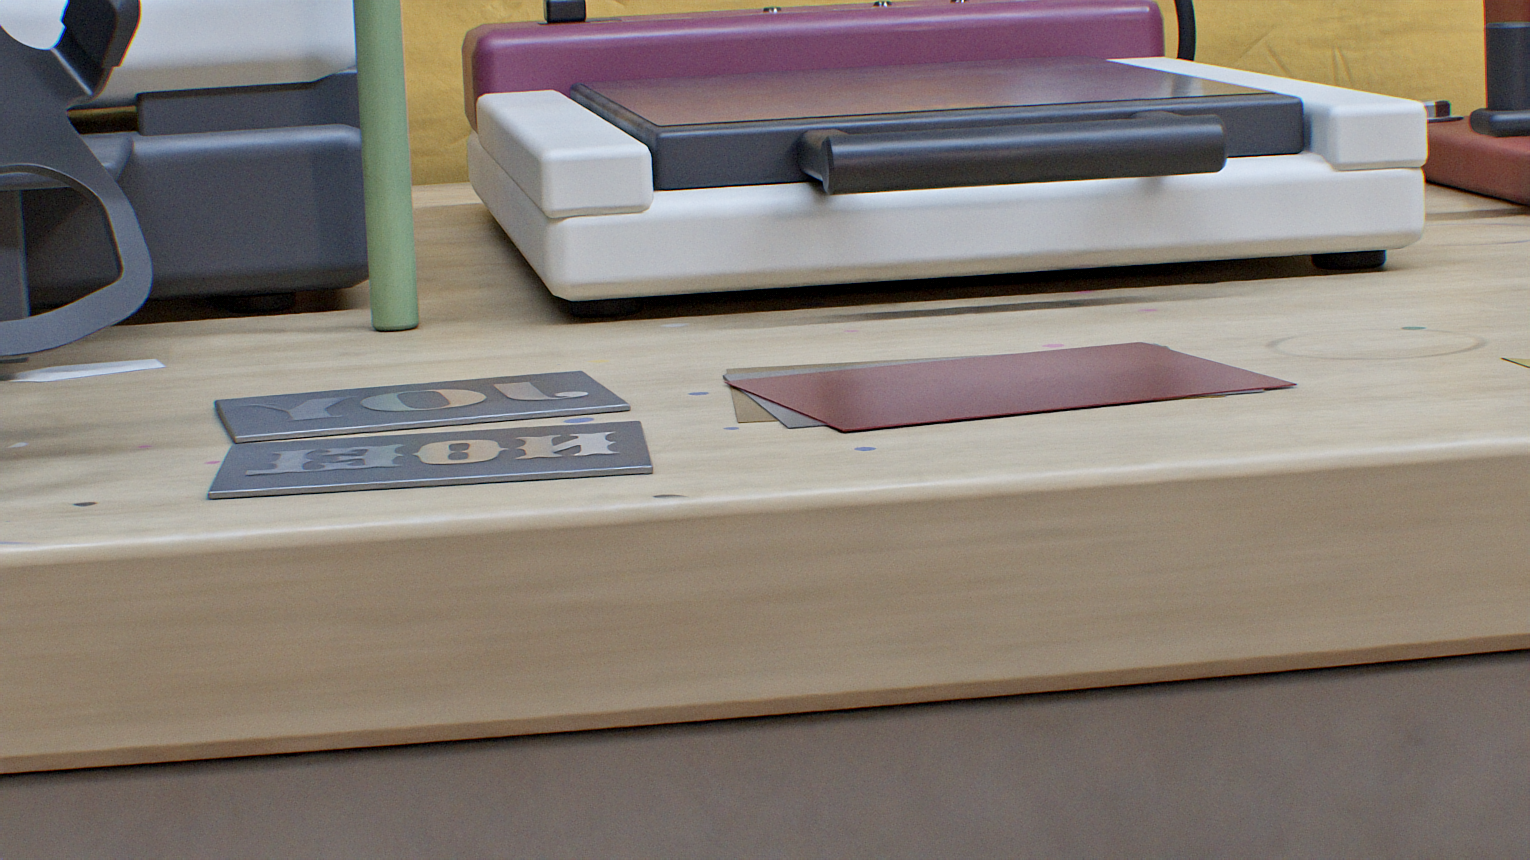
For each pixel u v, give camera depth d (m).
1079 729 0.582
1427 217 0.922
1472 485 0.574
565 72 0.999
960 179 0.748
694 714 0.559
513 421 0.639
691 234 0.774
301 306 0.838
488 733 0.555
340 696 0.549
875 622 0.561
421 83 1.178
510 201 0.873
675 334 0.752
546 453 0.590
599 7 1.183
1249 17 1.219
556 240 0.771
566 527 0.551
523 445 0.601
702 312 0.788
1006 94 0.849
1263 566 0.570
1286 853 0.591
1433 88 1.234
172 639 0.544
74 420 0.667
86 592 0.540
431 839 0.567
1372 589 0.574
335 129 0.816
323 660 0.548
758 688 0.560
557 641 0.553
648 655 0.556
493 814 0.568
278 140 0.813
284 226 0.815
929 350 0.708
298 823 0.563
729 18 1.010
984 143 0.747
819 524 0.557
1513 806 0.596
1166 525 0.566
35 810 0.556
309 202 0.815
